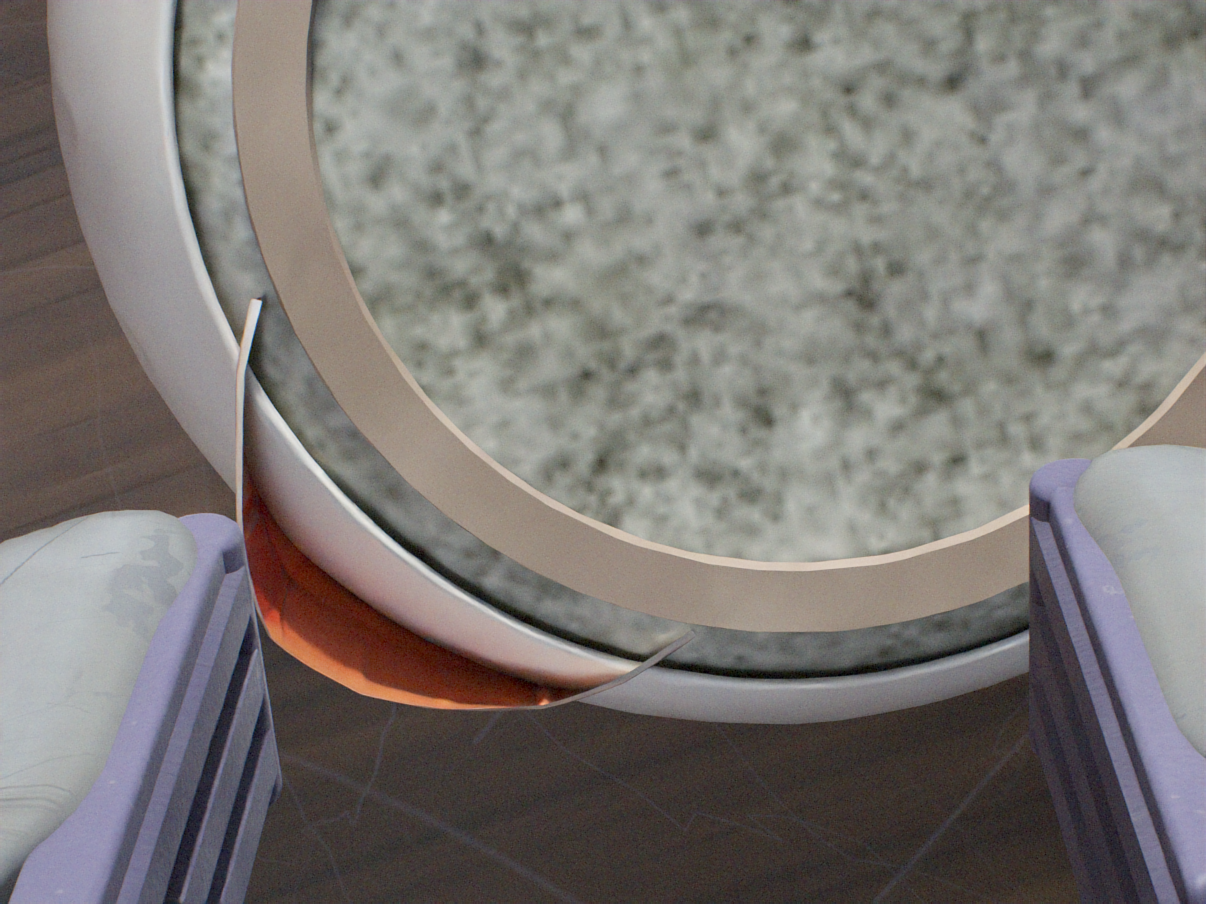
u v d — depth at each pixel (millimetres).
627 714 274
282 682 270
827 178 165
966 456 172
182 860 113
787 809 280
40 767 107
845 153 164
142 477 260
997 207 166
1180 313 169
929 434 171
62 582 120
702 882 282
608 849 280
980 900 285
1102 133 165
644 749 276
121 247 168
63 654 115
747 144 163
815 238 166
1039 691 130
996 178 166
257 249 162
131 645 116
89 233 174
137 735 110
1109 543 119
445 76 160
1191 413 171
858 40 162
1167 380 171
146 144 161
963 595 174
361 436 167
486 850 278
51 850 103
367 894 279
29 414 257
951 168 165
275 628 172
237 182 161
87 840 104
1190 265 168
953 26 162
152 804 109
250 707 127
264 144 159
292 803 275
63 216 250
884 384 170
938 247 167
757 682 176
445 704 175
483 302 165
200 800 118
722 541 172
